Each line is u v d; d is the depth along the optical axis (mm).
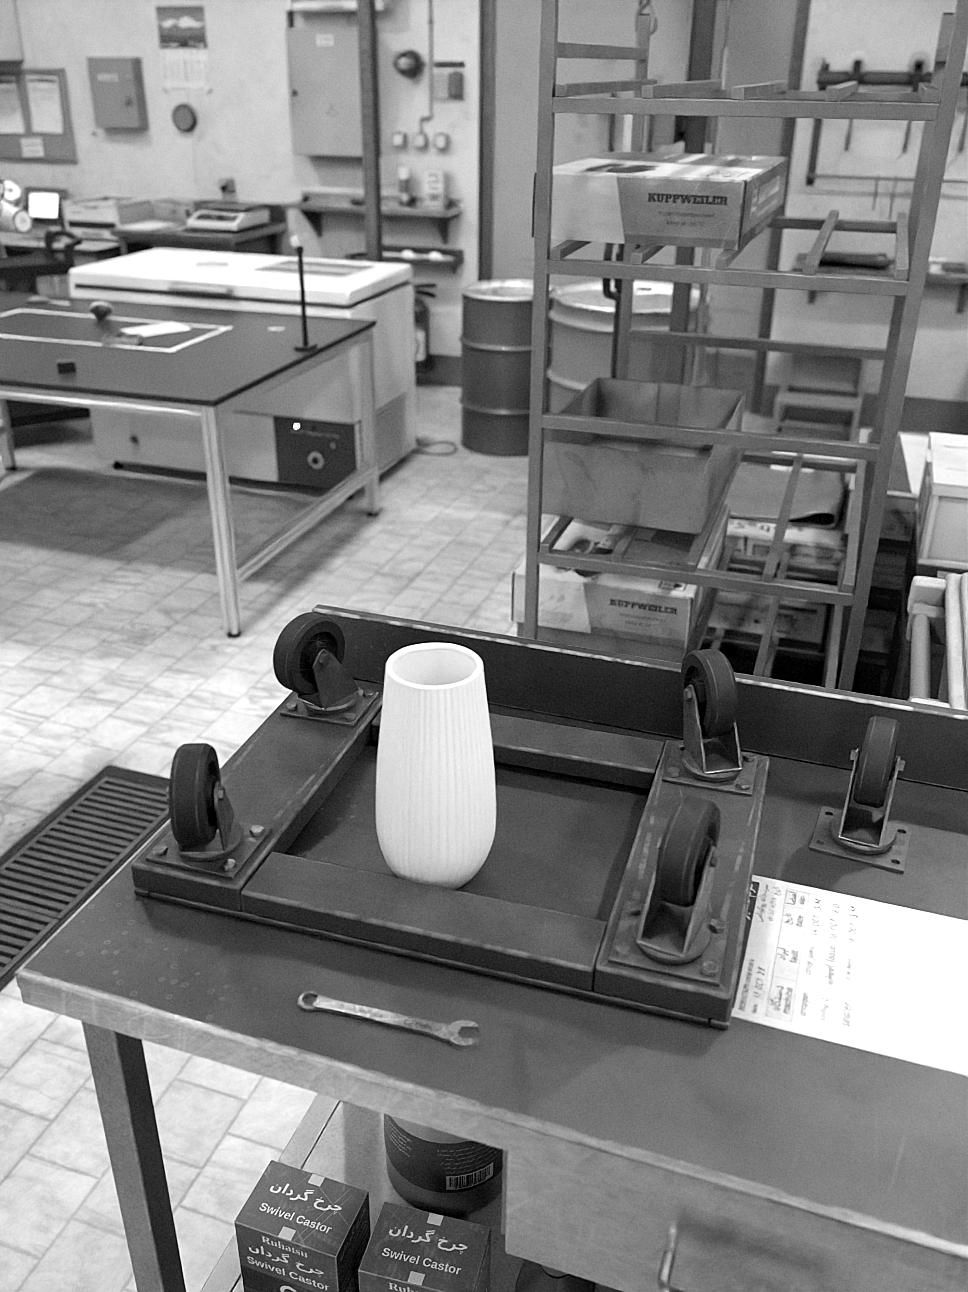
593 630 2493
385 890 1127
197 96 6301
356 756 1387
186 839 1087
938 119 1787
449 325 6382
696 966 1023
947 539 2547
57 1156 1933
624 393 2892
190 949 1102
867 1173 885
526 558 2351
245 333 4102
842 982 1068
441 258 6086
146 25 6225
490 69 5766
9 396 3525
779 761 1407
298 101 5962
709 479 2377
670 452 2867
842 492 3378
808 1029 1015
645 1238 980
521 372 5195
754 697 1391
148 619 3787
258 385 3553
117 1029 1056
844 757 1385
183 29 6162
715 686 1254
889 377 2753
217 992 1052
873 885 1196
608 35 5535
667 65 5505
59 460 5276
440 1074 969
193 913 1149
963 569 2557
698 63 3657
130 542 4389
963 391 5635
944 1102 946
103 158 6652
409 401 5158
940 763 1346
